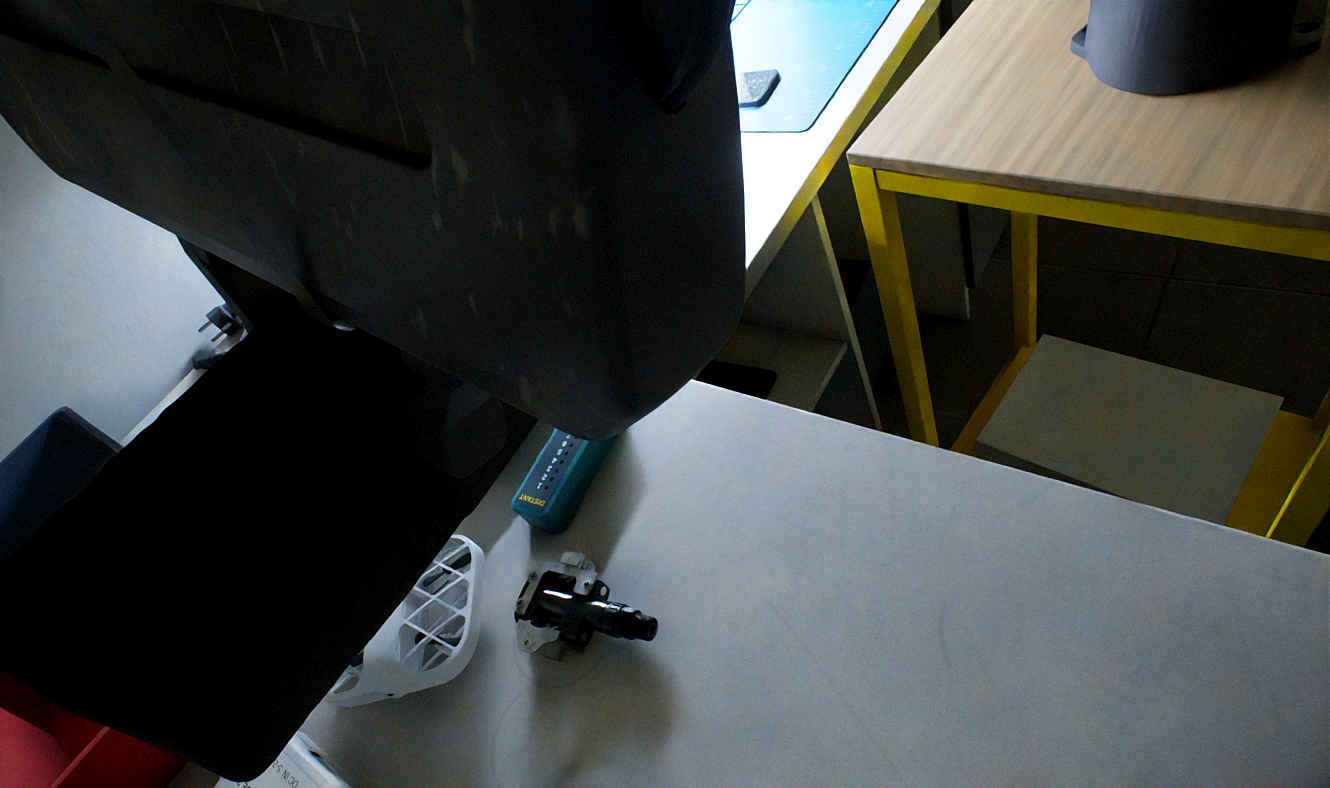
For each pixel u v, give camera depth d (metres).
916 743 0.335
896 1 0.945
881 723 0.346
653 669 0.408
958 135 0.664
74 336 0.790
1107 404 1.073
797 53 0.961
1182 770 0.292
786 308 1.115
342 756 0.453
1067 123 0.618
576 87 0.071
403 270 0.106
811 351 1.113
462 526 0.534
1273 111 0.540
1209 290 1.392
